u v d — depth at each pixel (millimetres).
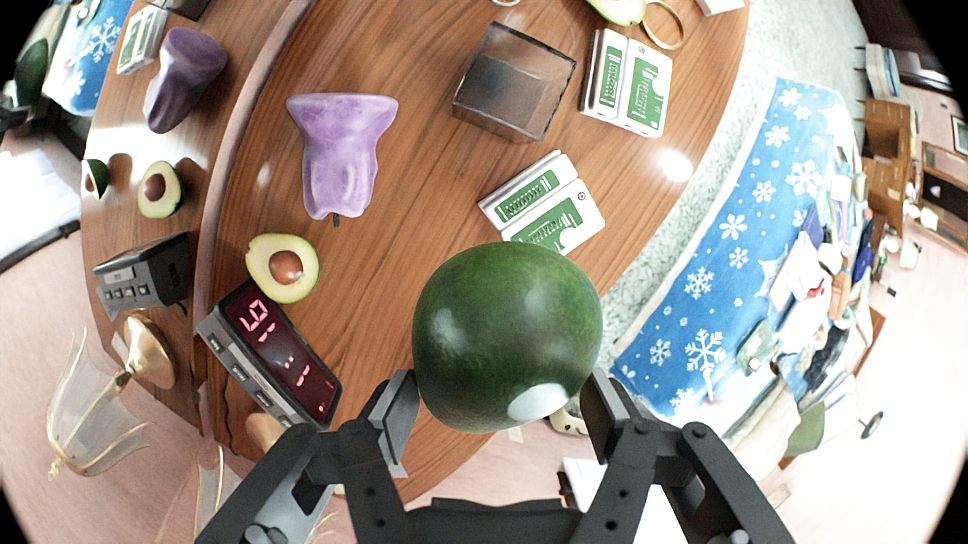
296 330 340
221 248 290
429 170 286
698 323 818
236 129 245
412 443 454
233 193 265
